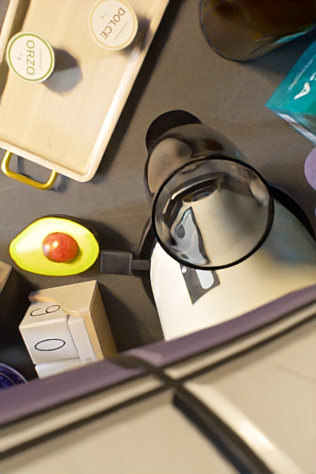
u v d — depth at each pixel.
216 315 0.219
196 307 0.239
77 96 0.337
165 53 0.330
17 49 0.299
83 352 0.383
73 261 0.372
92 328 0.371
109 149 0.362
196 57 0.331
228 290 0.229
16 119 0.345
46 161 0.350
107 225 0.392
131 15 0.291
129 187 0.377
